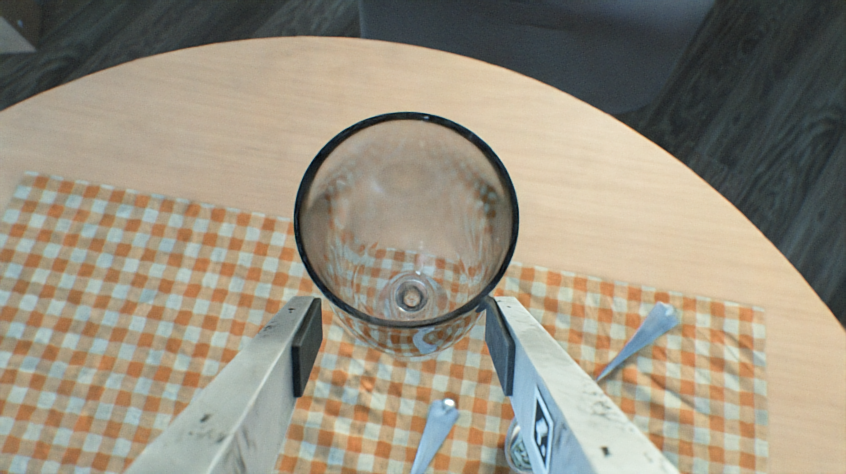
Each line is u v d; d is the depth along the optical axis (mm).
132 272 464
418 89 528
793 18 1471
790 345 451
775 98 1390
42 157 499
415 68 536
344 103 522
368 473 415
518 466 393
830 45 1444
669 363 444
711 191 496
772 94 1394
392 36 671
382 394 434
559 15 621
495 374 440
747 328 454
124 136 507
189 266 466
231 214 482
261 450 95
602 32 627
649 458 74
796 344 452
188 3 1467
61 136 506
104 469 413
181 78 529
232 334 447
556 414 89
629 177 500
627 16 600
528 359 109
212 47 541
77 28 1435
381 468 416
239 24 1447
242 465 84
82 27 1436
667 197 493
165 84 526
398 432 423
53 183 490
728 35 1452
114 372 436
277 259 469
